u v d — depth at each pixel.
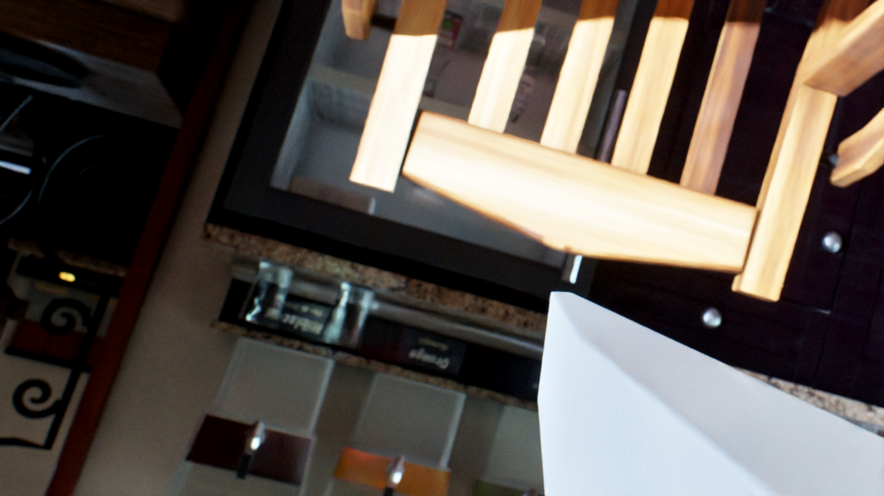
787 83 2.469
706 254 1.096
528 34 1.092
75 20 2.534
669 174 2.393
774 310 2.398
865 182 2.478
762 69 2.460
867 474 0.064
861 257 2.454
